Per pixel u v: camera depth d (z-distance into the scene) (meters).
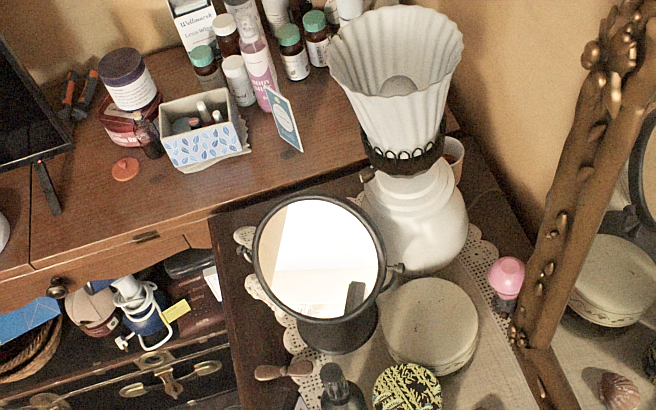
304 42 1.357
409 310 0.859
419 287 0.876
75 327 1.609
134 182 1.214
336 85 1.268
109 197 1.204
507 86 0.959
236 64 1.213
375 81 0.790
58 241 1.164
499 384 0.878
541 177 0.936
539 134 0.894
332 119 1.218
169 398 1.722
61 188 1.238
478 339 0.919
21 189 1.255
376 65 0.780
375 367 0.921
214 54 1.354
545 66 0.807
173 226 1.165
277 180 1.157
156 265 1.673
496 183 1.066
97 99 1.368
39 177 1.208
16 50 1.363
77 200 1.213
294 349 0.959
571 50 0.726
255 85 1.205
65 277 1.238
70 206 1.208
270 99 1.136
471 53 1.078
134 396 1.664
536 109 0.878
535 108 0.880
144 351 1.536
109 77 1.177
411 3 1.370
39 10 1.310
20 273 1.162
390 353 0.863
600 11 0.641
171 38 1.429
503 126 1.032
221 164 1.202
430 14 0.730
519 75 0.900
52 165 1.278
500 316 0.934
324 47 1.260
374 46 0.764
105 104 1.265
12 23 1.317
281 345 0.967
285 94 1.279
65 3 1.312
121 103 1.224
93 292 1.373
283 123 1.162
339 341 0.942
